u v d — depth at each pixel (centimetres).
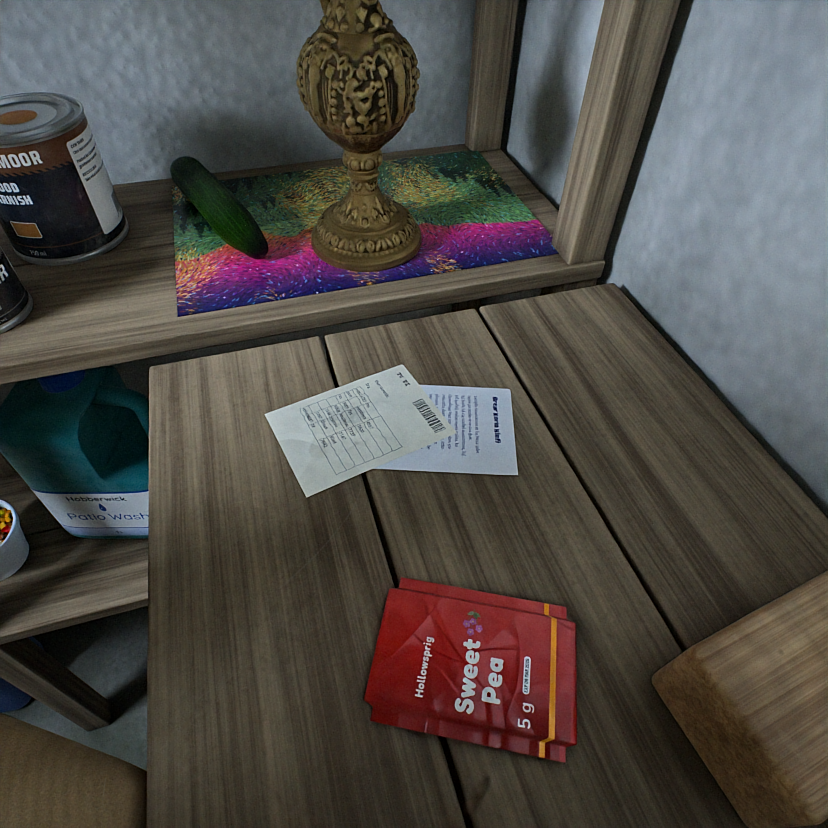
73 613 74.5
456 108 72.7
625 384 46.4
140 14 56.7
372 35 42.8
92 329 48.5
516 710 29.5
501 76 67.3
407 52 44.7
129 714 104.5
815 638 26.8
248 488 39.1
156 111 63.2
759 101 38.2
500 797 27.4
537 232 59.9
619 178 50.5
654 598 34.6
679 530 37.4
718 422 43.8
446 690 30.1
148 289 52.4
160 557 35.5
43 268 54.4
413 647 31.5
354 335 50.1
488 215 62.1
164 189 65.3
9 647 76.9
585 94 47.7
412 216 61.8
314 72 43.4
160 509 37.9
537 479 40.0
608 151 48.2
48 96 52.4
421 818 26.8
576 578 35.1
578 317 52.2
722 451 41.9
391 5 62.5
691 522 37.8
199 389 45.3
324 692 30.4
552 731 28.9
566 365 47.9
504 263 56.1
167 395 44.9
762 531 37.4
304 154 71.2
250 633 32.5
